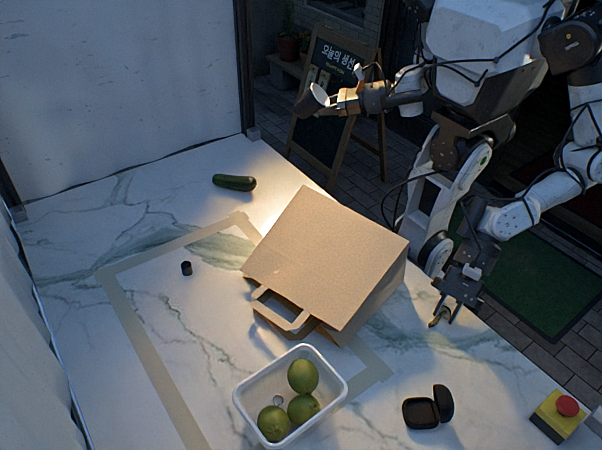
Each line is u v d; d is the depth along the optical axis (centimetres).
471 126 115.0
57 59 115.5
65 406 82.9
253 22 358.4
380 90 120.4
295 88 374.5
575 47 86.0
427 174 128.7
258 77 389.1
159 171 146.5
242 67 146.4
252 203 135.5
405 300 109.1
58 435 60.9
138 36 125.1
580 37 84.2
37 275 111.0
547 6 92.0
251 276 107.6
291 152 299.4
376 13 291.1
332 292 97.1
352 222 106.2
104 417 84.7
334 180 242.7
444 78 110.3
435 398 87.2
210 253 119.0
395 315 105.6
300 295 99.3
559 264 227.4
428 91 321.5
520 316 201.8
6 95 113.0
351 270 99.2
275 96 362.0
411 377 93.5
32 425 53.3
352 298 94.8
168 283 110.7
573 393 173.7
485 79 102.0
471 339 101.1
